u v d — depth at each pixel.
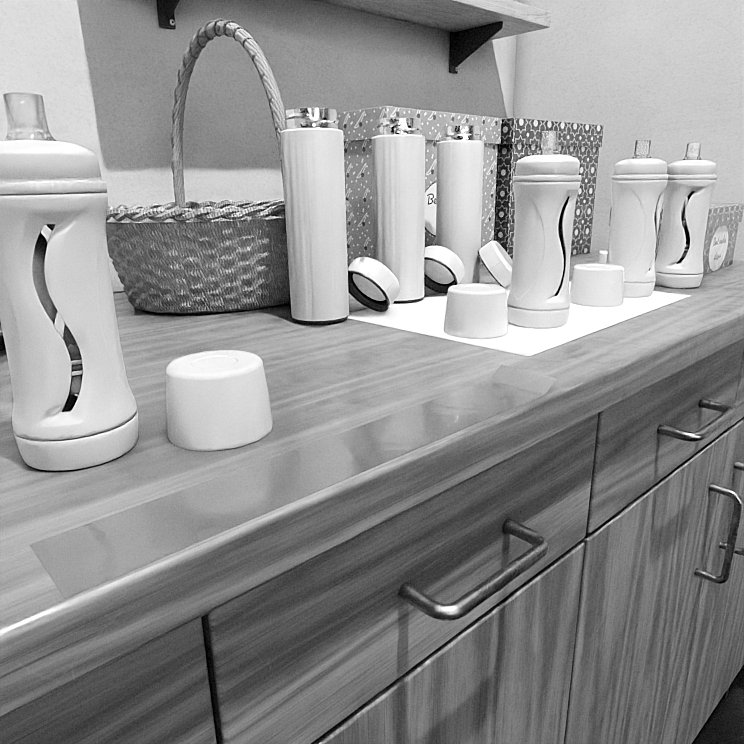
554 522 0.510
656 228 0.741
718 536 0.876
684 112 1.148
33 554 0.248
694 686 0.971
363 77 1.106
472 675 0.471
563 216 0.580
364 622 0.367
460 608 0.364
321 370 0.486
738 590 1.040
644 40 1.173
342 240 0.628
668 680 0.858
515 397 0.419
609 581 0.624
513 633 0.502
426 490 0.348
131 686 0.266
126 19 0.820
